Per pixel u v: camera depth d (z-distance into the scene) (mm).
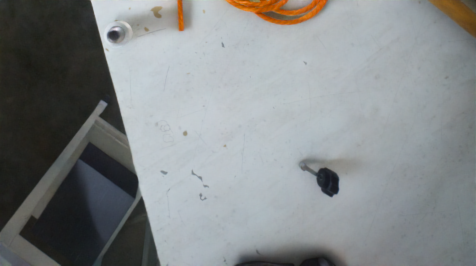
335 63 342
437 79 340
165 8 347
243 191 330
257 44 343
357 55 342
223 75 341
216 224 327
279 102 338
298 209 328
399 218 327
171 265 323
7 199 1050
